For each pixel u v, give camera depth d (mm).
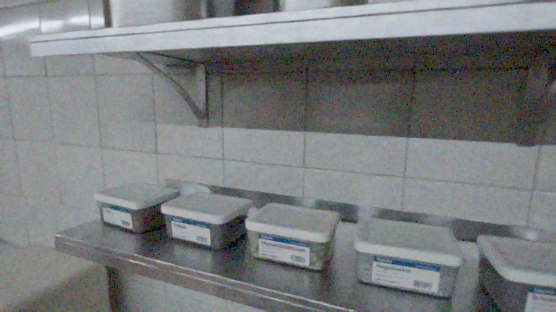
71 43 451
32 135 970
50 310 704
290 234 435
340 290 396
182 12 450
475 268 458
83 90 855
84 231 555
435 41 410
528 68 489
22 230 1077
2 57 963
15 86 961
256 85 664
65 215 975
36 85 924
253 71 661
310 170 650
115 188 616
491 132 521
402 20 290
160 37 392
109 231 558
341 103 604
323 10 314
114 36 420
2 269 764
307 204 657
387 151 587
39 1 861
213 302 809
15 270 761
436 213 573
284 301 390
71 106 883
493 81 508
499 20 263
